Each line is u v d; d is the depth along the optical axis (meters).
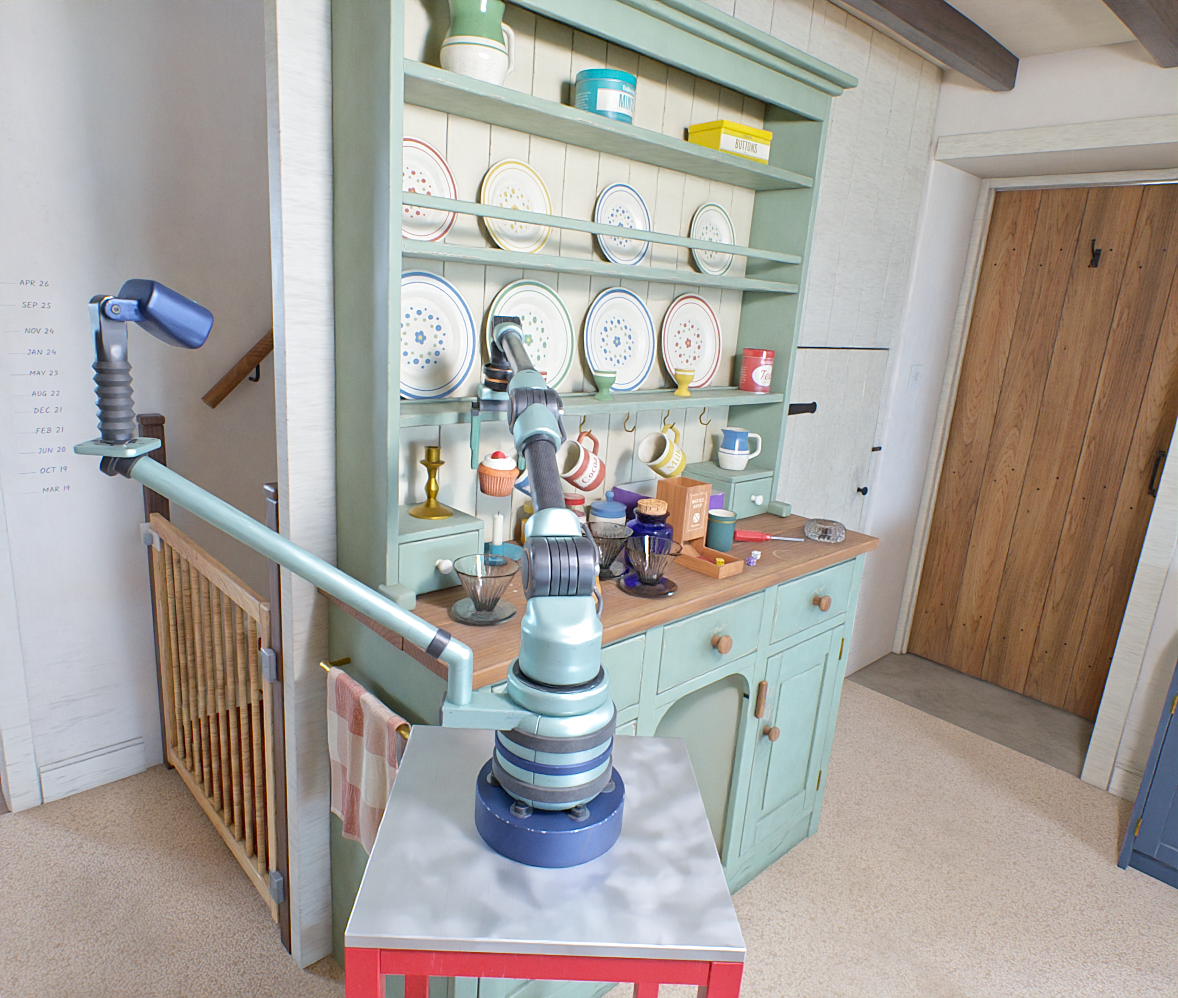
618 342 1.822
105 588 2.097
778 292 2.043
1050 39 2.275
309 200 1.292
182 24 1.917
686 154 1.631
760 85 1.709
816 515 2.738
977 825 2.298
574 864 0.846
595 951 0.749
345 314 1.334
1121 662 2.440
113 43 1.832
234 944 1.709
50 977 1.599
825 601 1.838
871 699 3.013
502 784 0.865
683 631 1.520
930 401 3.118
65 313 1.892
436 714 1.236
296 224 1.287
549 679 0.831
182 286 2.053
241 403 2.228
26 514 1.934
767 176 1.827
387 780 1.276
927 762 2.609
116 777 2.219
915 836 2.229
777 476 2.137
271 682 1.564
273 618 1.509
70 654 2.077
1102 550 2.859
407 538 1.361
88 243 1.890
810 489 2.665
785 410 2.086
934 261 2.854
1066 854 2.199
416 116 1.370
